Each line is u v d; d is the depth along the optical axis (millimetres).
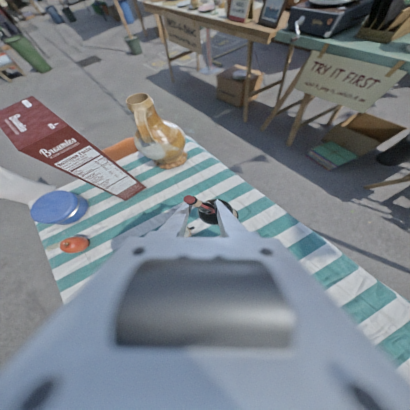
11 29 2829
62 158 274
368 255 964
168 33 1440
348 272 342
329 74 787
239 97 1594
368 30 663
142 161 560
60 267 427
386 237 994
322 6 690
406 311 303
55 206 448
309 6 706
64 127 239
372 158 1245
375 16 639
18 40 2311
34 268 1196
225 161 1413
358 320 306
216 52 2300
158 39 2759
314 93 895
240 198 450
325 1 657
